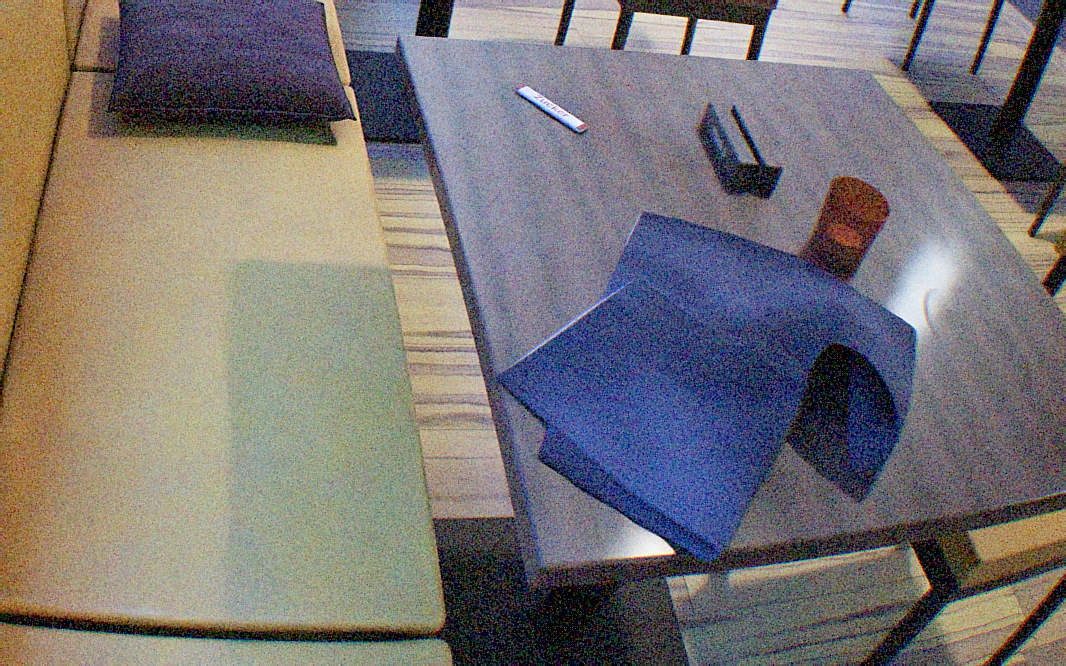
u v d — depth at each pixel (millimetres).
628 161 939
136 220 1312
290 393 1060
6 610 840
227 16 1585
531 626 1222
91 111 1528
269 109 1453
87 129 1488
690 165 932
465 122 999
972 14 2985
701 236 832
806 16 2889
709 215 862
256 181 1384
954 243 803
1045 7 2019
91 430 1018
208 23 1560
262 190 1367
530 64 1100
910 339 684
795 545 550
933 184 890
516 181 914
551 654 1179
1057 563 795
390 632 820
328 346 1119
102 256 1252
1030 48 2086
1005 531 778
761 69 1101
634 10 2073
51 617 840
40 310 1169
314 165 1416
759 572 1252
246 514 926
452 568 1320
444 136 978
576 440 643
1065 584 864
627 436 641
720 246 818
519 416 673
